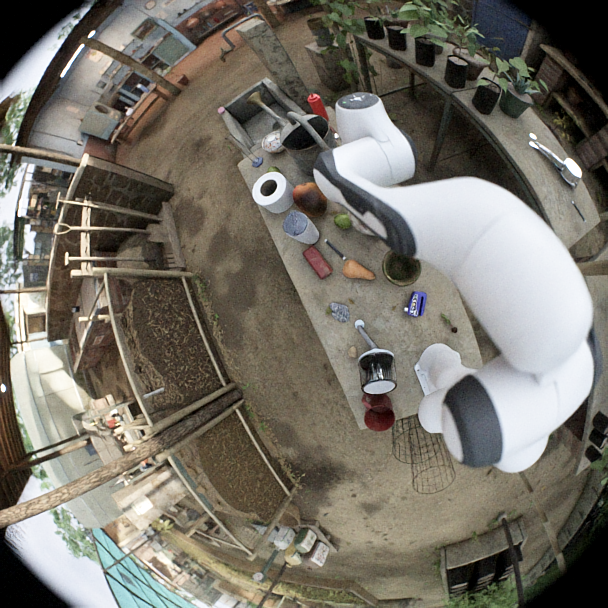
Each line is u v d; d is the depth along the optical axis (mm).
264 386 1726
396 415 754
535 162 339
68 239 1445
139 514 1335
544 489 653
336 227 789
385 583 1375
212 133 1777
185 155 1943
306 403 1605
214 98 1764
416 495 1292
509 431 99
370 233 620
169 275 1664
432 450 1250
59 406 2803
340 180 247
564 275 62
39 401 2285
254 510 1247
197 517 2582
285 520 1686
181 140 1983
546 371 85
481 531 933
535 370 87
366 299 772
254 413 1788
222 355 1865
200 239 1872
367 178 273
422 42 288
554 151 265
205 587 3967
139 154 2426
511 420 101
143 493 1595
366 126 240
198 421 1281
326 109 738
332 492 1587
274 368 1677
